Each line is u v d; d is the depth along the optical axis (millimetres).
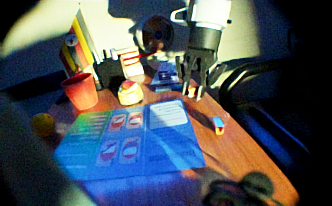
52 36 663
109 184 238
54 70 754
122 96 438
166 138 301
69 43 540
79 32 527
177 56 384
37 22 613
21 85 747
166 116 364
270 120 587
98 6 628
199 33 312
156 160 262
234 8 699
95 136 348
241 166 224
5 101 68
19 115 76
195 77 893
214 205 175
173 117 354
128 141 316
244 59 866
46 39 665
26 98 793
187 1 664
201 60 345
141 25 619
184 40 767
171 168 242
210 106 374
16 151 71
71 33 530
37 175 84
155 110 398
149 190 219
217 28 309
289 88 909
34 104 839
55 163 100
